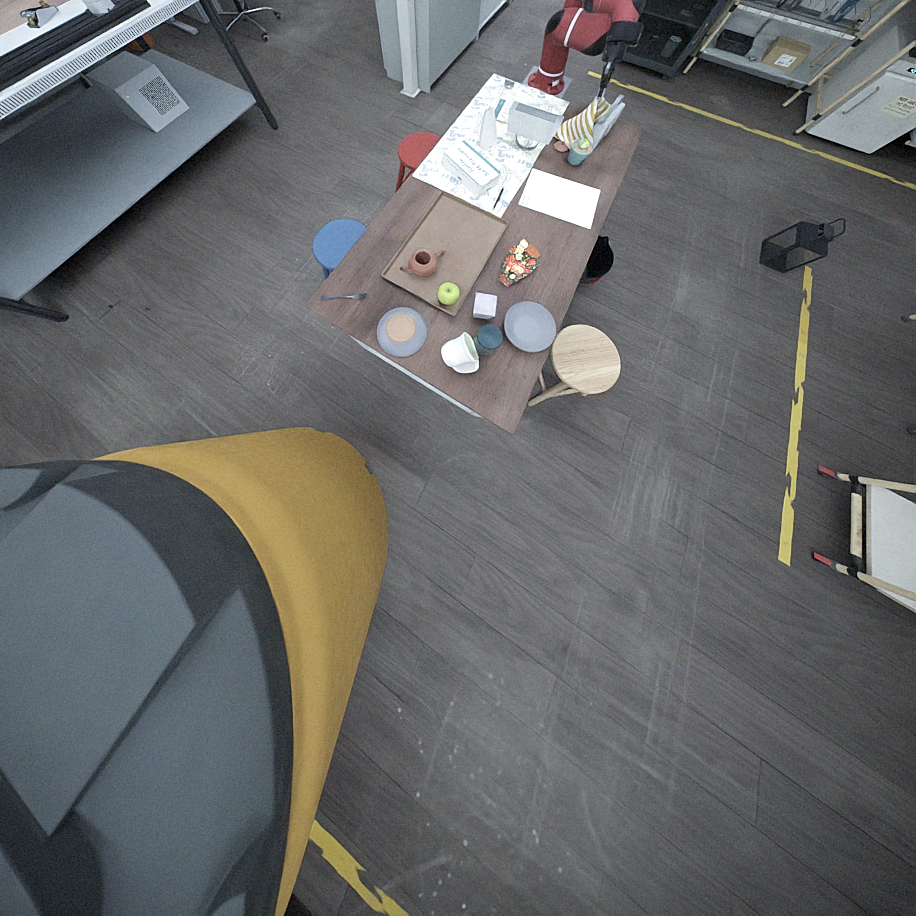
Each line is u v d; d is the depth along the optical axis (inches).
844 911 39.11
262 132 93.06
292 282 73.17
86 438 59.20
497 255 43.95
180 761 14.63
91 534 16.58
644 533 54.62
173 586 15.78
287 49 109.92
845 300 73.66
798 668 47.99
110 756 14.10
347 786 42.53
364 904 38.74
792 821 41.94
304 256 76.07
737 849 40.92
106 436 59.39
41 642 14.87
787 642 49.18
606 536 54.35
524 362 37.88
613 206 83.91
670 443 60.52
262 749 15.85
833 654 48.70
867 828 41.81
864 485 53.63
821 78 97.48
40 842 12.45
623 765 43.71
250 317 69.51
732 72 108.79
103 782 13.85
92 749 13.54
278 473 31.73
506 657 47.95
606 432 61.13
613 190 49.14
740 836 41.36
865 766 44.04
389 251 43.93
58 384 63.07
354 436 60.10
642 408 63.06
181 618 15.30
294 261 75.46
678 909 38.97
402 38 86.30
